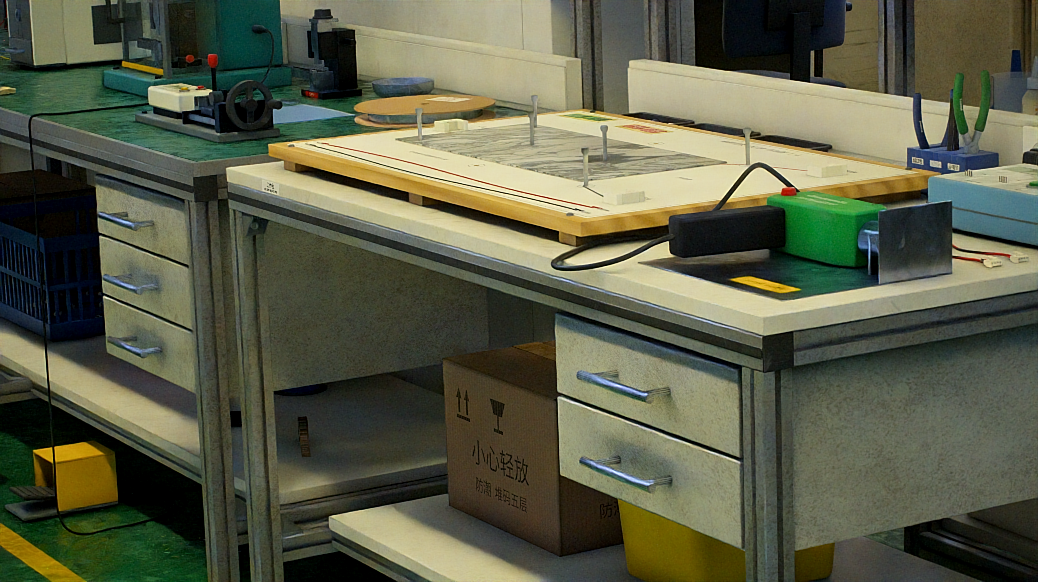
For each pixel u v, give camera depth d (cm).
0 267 566.9
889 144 375.0
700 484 297.5
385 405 482.1
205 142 427.1
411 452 448.5
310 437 461.0
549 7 456.7
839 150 385.5
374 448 452.0
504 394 394.9
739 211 310.6
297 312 423.9
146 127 447.9
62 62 541.7
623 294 304.2
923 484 302.1
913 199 349.3
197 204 406.8
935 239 297.1
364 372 431.9
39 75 532.2
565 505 385.8
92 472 498.3
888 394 297.4
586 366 316.0
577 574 378.1
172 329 424.3
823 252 306.1
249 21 496.6
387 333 432.9
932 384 300.4
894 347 290.4
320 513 426.2
